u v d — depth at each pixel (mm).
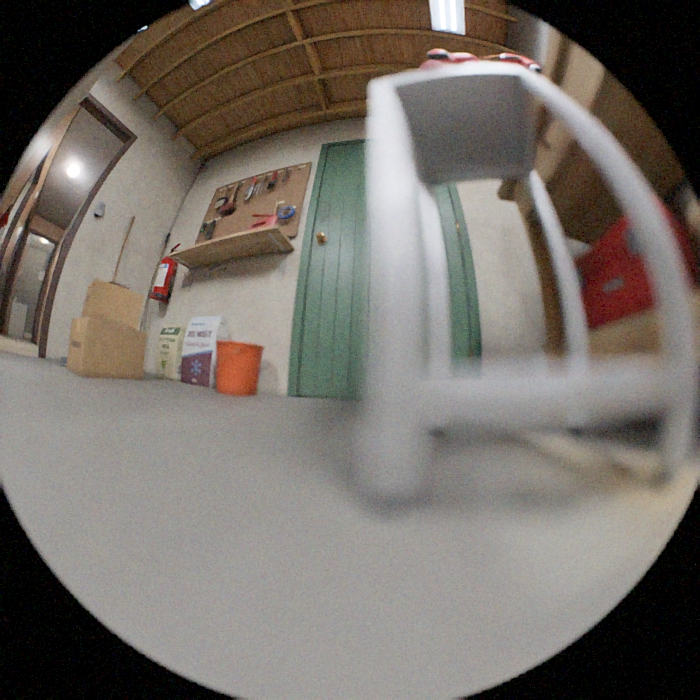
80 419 198
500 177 485
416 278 198
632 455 123
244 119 1446
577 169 280
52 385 258
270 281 1362
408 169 245
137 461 178
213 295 1439
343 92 1247
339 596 76
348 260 1289
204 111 1182
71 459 96
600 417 380
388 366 197
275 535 133
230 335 1356
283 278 1347
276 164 1582
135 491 122
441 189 1265
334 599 73
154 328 1538
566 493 136
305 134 1615
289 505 185
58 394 233
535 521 115
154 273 1558
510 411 144
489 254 1145
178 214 1760
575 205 410
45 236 1128
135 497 114
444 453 355
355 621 55
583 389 114
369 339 1196
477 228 1181
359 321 1220
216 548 99
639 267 181
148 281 1576
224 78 856
